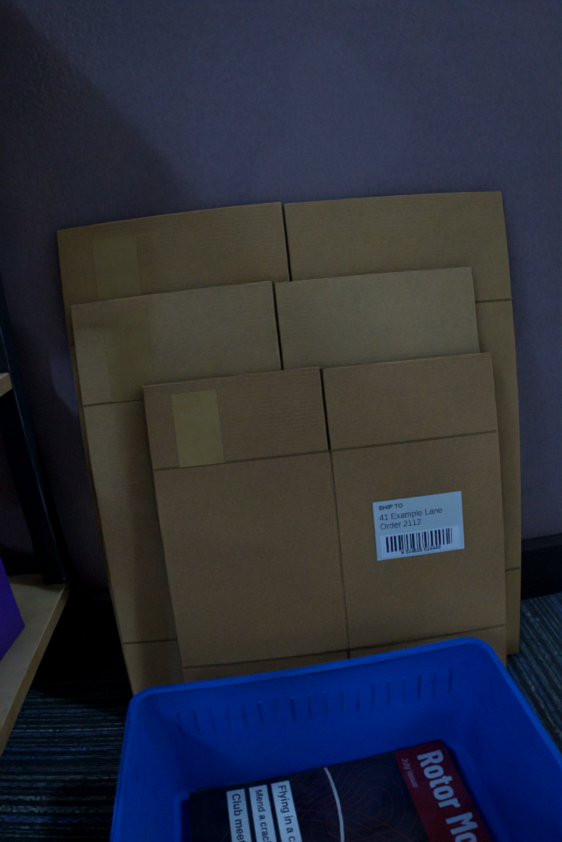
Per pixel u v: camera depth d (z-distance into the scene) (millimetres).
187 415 579
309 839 454
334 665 500
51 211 570
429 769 512
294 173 573
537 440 696
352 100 549
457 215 582
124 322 577
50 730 620
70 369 631
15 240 577
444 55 535
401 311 585
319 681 505
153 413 578
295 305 581
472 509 595
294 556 593
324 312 583
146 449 593
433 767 513
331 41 527
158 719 499
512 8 518
